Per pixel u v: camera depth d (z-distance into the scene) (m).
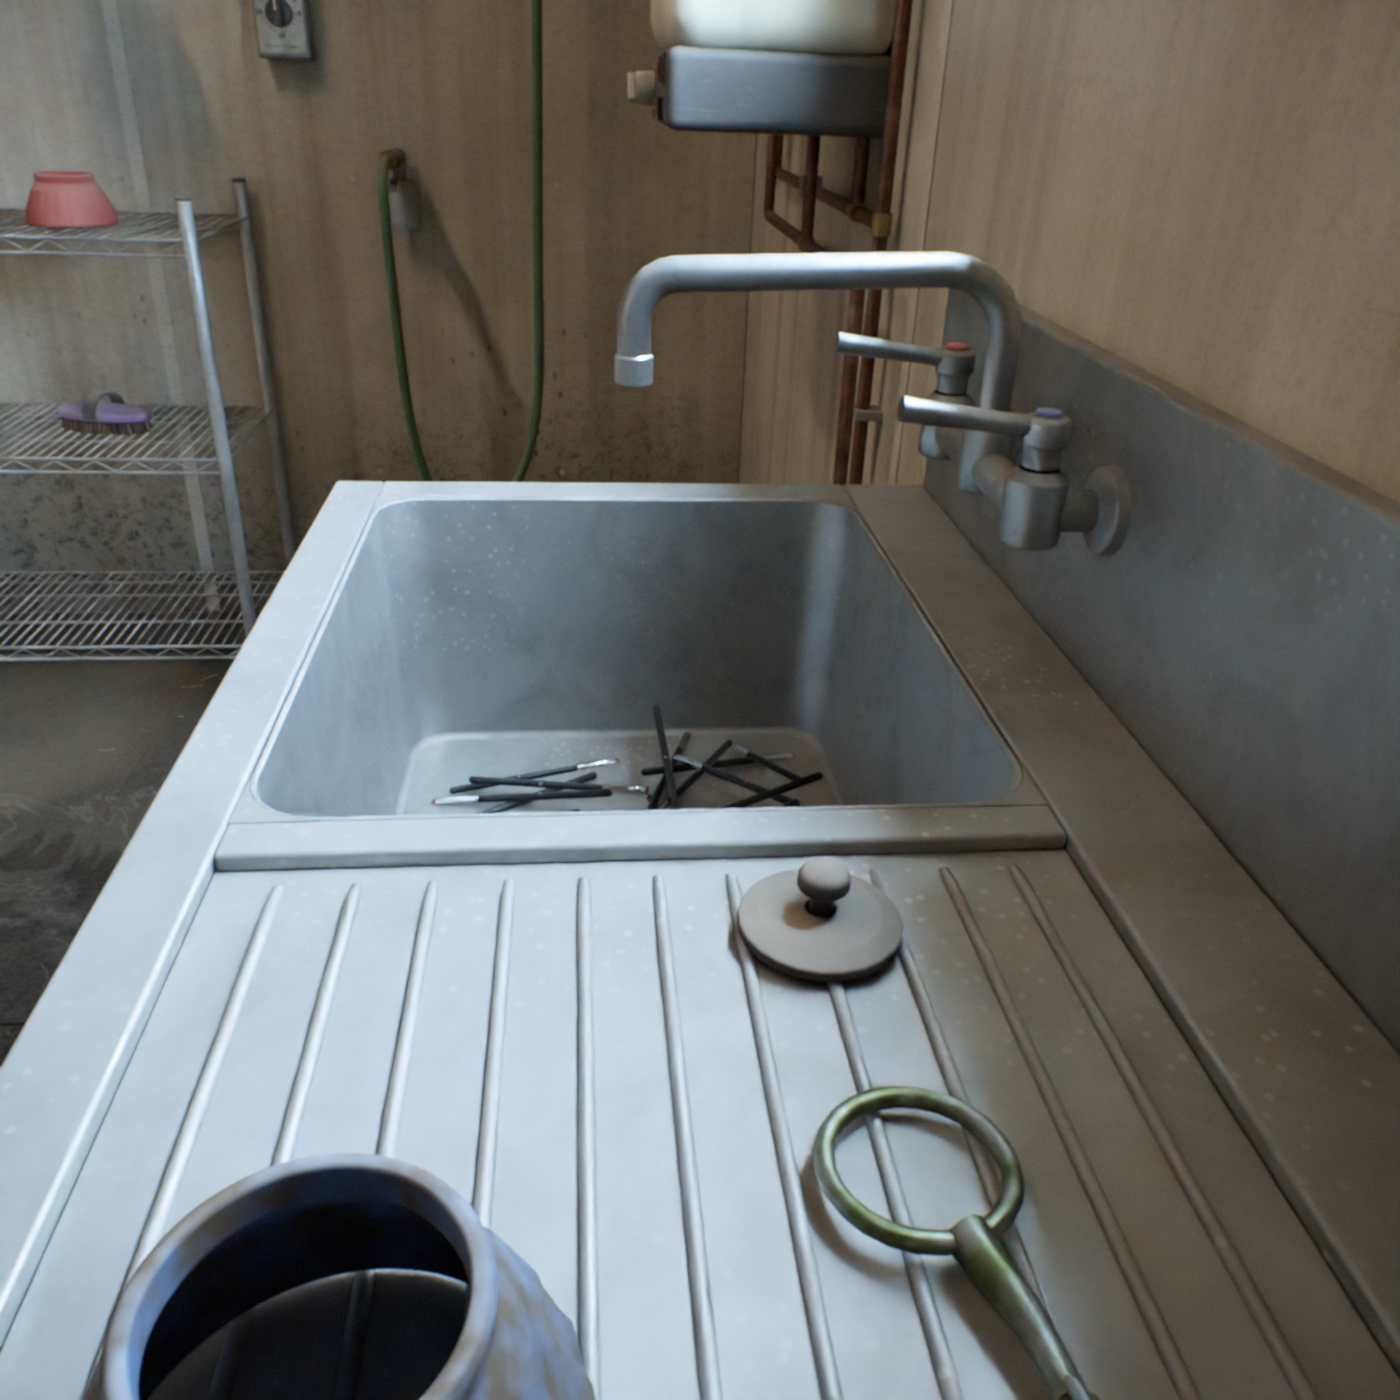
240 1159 0.440
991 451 0.824
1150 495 0.711
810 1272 0.403
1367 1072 0.487
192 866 0.582
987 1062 0.498
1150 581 0.712
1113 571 0.762
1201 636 0.655
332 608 0.865
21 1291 0.387
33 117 2.233
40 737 2.397
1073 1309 0.399
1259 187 0.632
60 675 2.637
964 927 0.577
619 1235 0.417
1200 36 0.689
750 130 1.329
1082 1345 0.387
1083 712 0.761
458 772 1.137
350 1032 0.500
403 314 2.465
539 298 2.313
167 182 2.307
